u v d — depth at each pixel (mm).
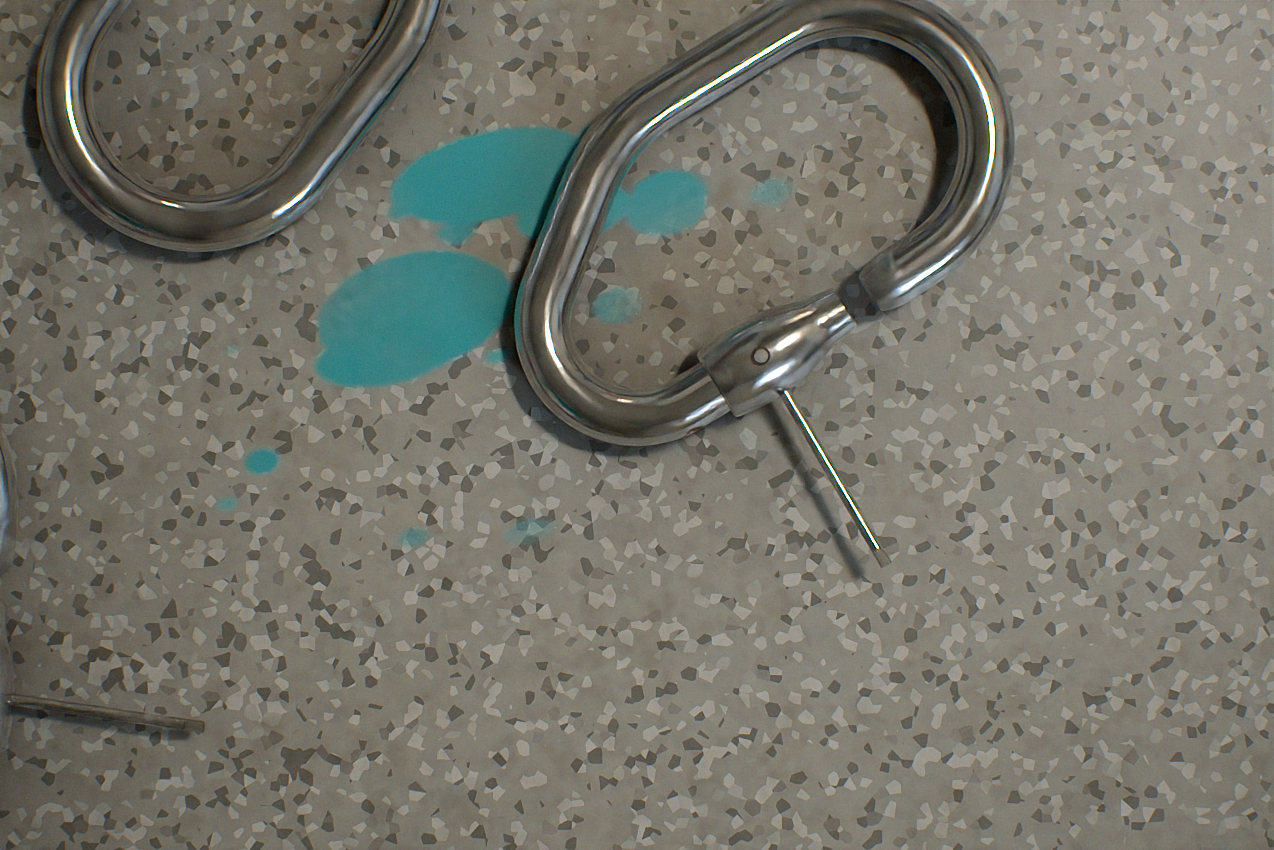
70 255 519
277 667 519
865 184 519
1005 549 519
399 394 519
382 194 519
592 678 519
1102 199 519
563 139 518
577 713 519
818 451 508
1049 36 519
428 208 518
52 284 519
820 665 519
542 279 508
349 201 519
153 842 519
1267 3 519
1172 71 519
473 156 518
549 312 508
